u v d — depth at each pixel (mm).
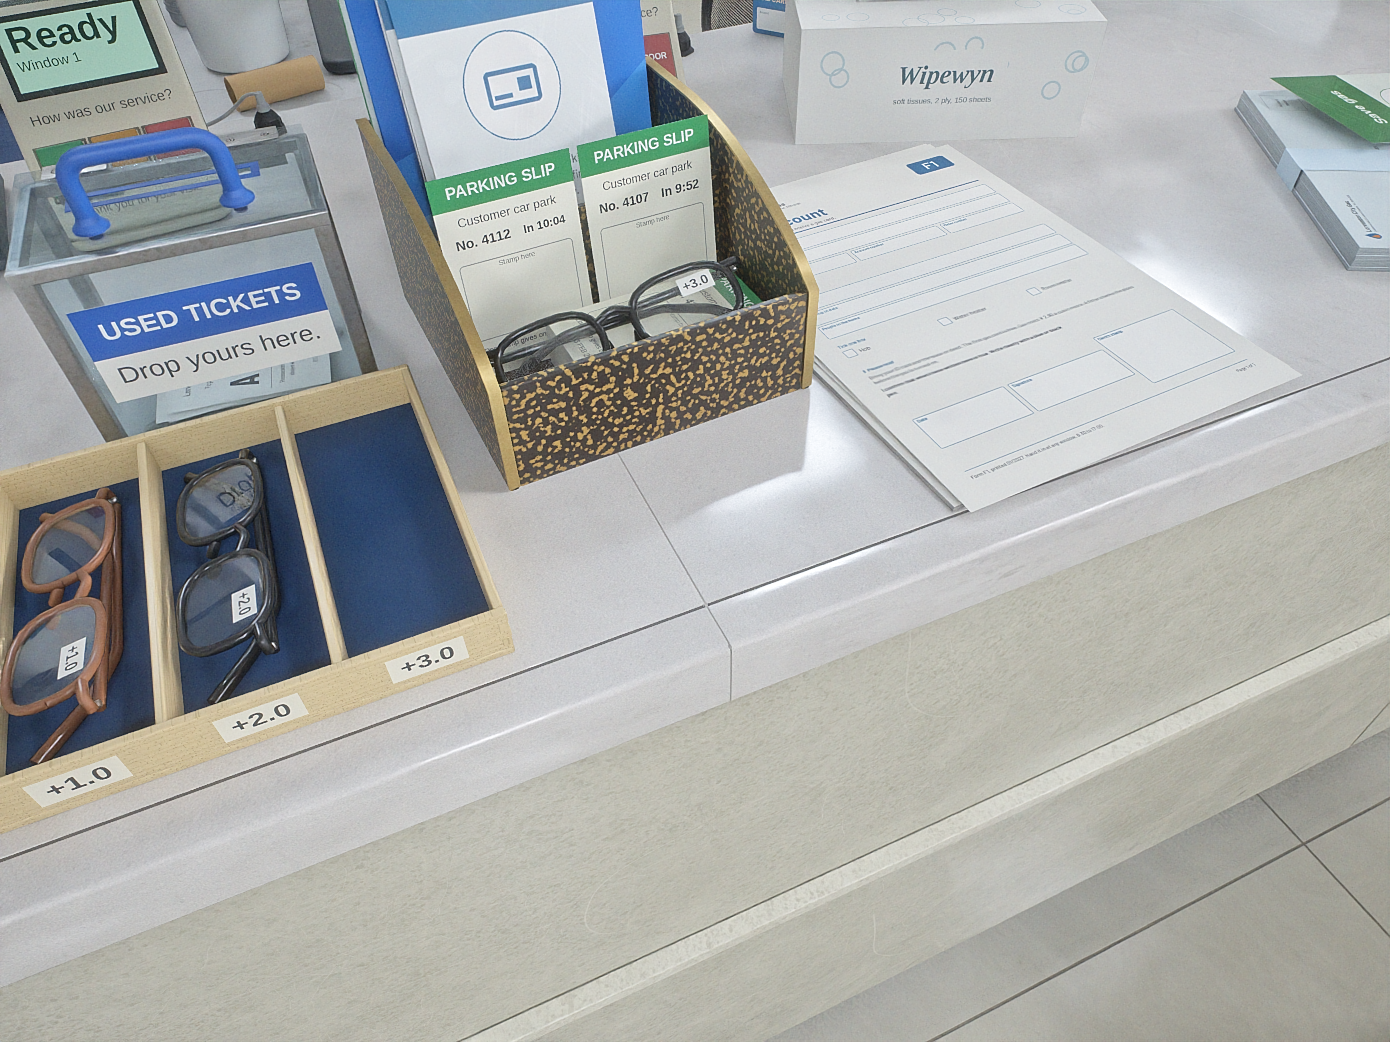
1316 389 498
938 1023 1025
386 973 514
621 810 501
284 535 435
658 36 692
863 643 436
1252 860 1139
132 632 399
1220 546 592
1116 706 705
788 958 738
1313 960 1061
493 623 376
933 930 856
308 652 390
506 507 451
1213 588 632
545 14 479
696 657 391
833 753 561
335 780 356
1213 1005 1031
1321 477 585
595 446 465
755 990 758
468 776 377
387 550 427
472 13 465
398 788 363
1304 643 789
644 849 542
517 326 500
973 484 448
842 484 457
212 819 346
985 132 695
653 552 430
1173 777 846
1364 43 805
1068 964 1063
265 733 366
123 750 341
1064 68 664
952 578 430
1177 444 472
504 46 477
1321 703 886
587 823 496
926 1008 1035
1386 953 1064
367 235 623
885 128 692
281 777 357
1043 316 539
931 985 1051
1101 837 881
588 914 569
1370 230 575
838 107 680
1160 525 480
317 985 492
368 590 412
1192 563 591
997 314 541
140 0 603
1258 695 783
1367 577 744
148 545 406
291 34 921
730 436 482
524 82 488
